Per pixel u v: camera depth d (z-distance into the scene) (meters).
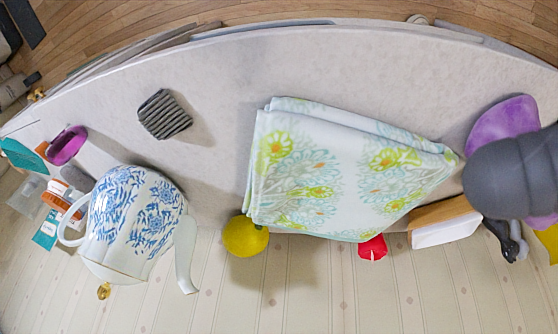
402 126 0.157
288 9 0.665
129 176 0.192
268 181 0.168
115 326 0.258
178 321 0.277
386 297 0.275
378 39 0.107
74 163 0.306
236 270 0.344
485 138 0.122
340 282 0.309
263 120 0.126
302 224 0.233
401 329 0.233
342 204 0.194
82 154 0.241
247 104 0.159
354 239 0.251
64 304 0.271
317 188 0.181
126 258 0.166
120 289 0.314
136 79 0.142
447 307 0.235
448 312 0.229
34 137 0.250
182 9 0.668
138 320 0.272
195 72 0.138
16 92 0.774
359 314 0.265
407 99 0.136
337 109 0.144
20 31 0.568
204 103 0.160
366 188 0.166
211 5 0.661
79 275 0.328
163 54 0.126
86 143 0.218
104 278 0.153
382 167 0.141
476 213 0.194
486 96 0.116
